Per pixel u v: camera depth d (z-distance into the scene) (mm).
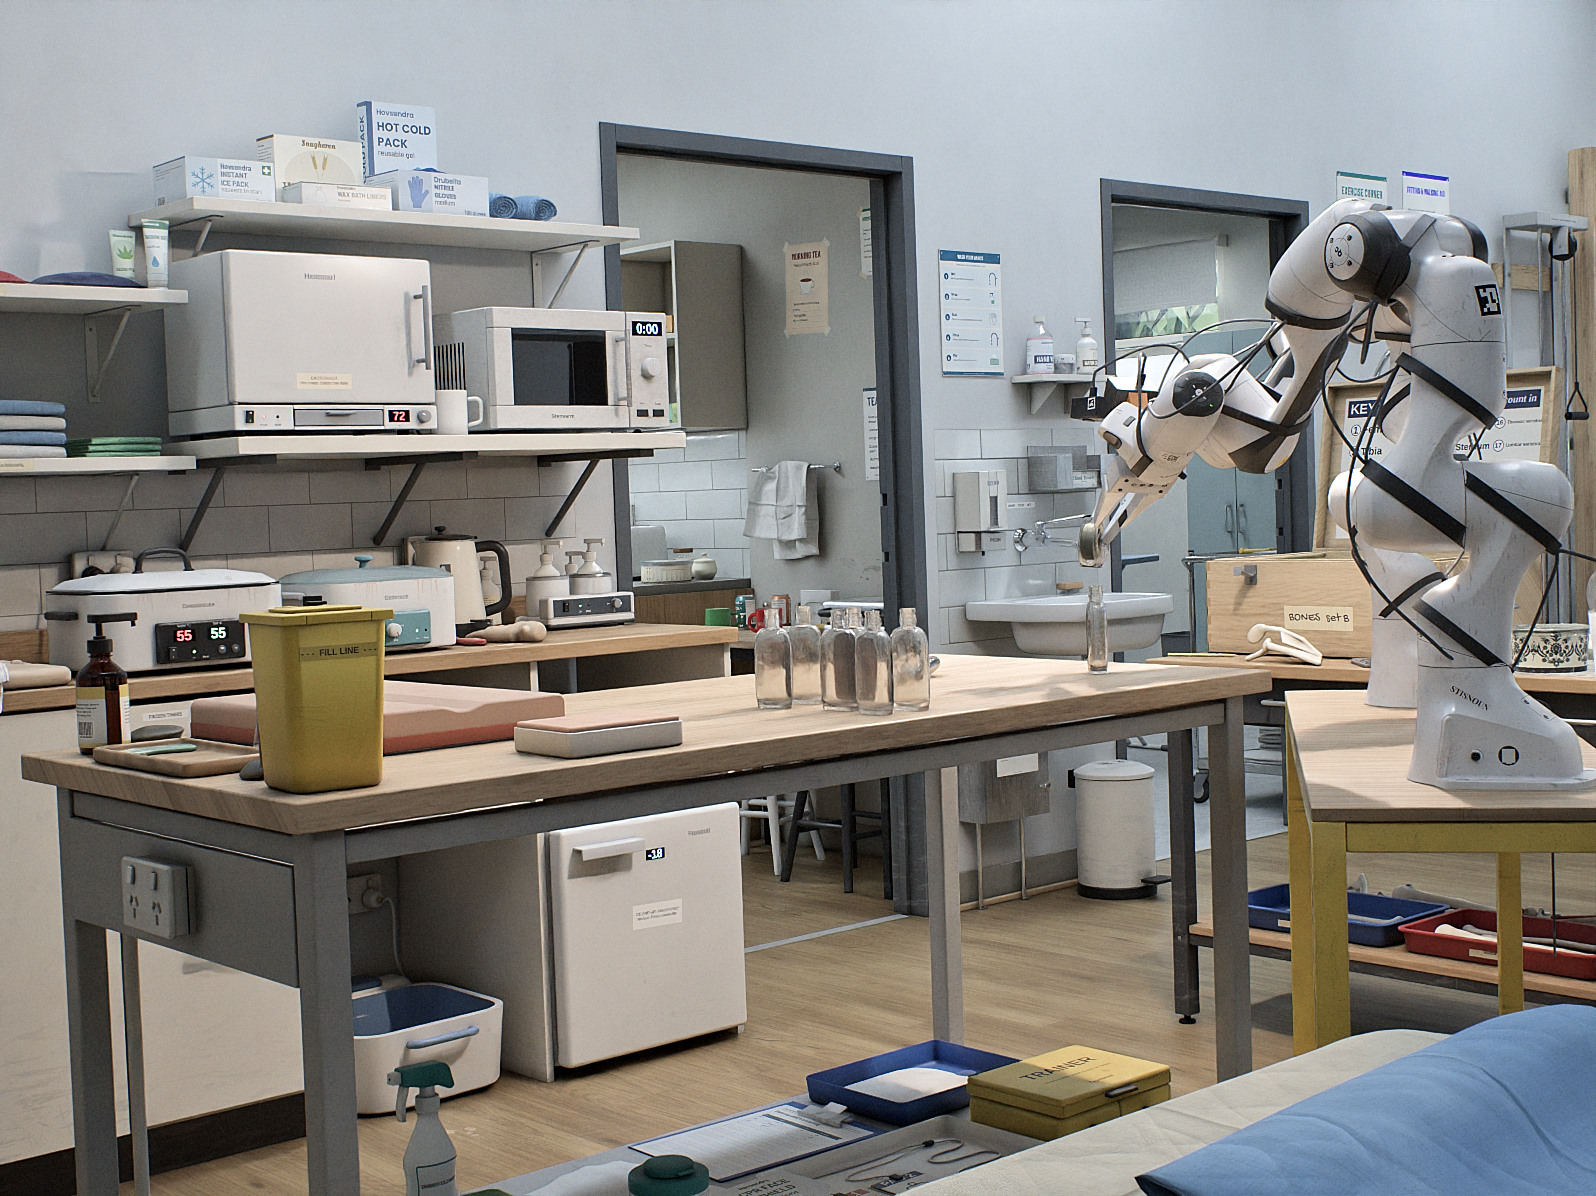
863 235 6709
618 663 4885
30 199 4142
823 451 6909
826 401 6885
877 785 6806
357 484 4624
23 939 3554
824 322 6869
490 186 4853
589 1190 2923
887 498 5823
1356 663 4234
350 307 4177
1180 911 4570
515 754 2393
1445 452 2509
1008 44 6011
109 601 3694
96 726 2526
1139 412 2917
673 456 7504
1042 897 6045
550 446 4440
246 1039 3828
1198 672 3113
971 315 5916
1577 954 3943
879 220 5784
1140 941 5421
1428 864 6344
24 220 4134
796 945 5518
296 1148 3912
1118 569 6350
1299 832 3666
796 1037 4584
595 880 4313
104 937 2581
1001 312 5998
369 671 2146
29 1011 3562
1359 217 2559
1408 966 4157
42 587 4160
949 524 5871
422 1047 4085
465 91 4805
